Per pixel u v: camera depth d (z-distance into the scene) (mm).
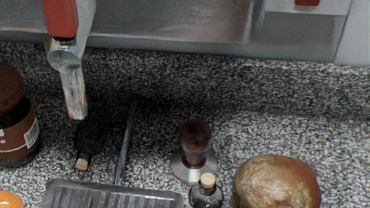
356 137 816
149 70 839
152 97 883
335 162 800
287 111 844
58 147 875
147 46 827
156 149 850
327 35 745
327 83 785
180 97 869
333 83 783
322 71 771
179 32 514
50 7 441
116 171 821
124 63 838
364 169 789
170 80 845
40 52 858
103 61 844
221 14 489
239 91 833
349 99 799
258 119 853
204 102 867
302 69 776
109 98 906
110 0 503
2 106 763
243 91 831
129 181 829
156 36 525
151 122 875
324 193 779
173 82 847
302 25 741
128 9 506
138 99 893
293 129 836
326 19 726
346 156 803
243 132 845
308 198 729
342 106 812
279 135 834
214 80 826
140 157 847
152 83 859
